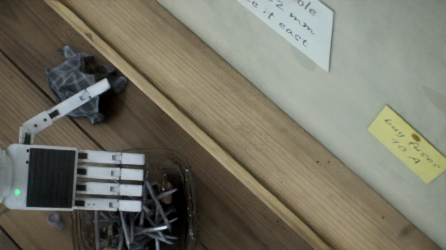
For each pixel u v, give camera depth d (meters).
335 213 0.880
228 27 0.860
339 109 0.794
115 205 1.039
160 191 1.100
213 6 0.848
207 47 0.954
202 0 0.860
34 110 1.179
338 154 0.892
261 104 0.927
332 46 0.701
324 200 0.885
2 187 0.941
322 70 0.755
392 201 0.871
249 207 1.118
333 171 0.896
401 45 0.609
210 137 0.915
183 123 0.914
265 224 1.109
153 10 0.974
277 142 0.910
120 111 1.174
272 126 0.917
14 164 0.984
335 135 0.855
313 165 0.899
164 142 1.155
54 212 1.076
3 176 0.941
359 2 0.609
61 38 1.218
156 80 0.941
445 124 0.649
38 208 1.000
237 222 1.111
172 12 0.967
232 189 1.128
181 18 0.958
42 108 1.179
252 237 1.103
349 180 0.892
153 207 1.107
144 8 0.975
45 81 1.194
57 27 1.225
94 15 0.974
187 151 1.149
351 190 0.888
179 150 1.150
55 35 1.220
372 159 0.825
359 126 0.787
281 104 0.913
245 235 1.104
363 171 0.871
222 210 1.118
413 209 0.841
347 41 0.672
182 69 0.945
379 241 0.867
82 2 0.981
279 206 0.872
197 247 1.101
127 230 1.061
